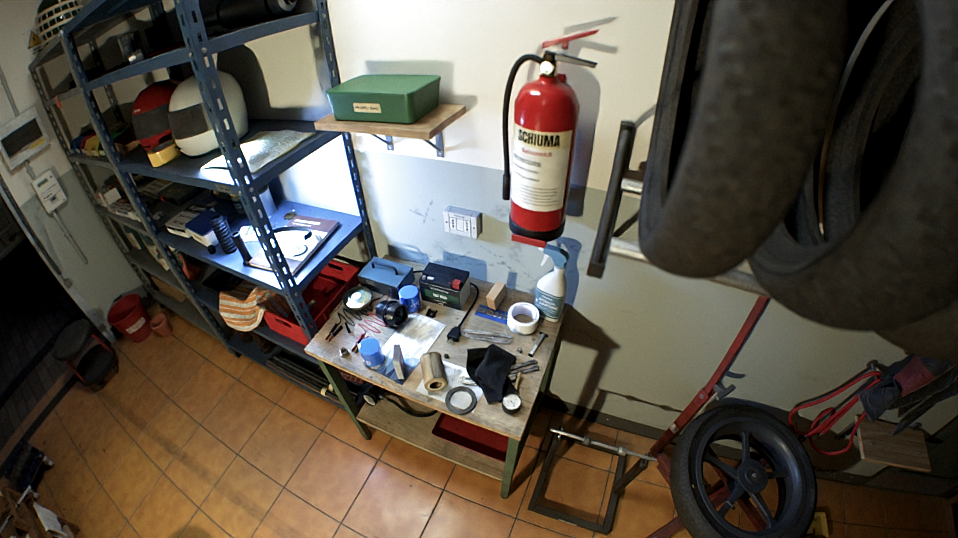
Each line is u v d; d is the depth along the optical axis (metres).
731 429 1.153
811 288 0.337
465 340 1.170
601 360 1.399
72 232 1.642
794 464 1.001
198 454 1.553
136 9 0.976
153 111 1.002
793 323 0.933
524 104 0.735
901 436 0.878
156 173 1.007
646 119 0.786
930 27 0.130
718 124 0.256
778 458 1.068
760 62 0.211
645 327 1.201
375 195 1.302
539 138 0.760
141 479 1.405
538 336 1.173
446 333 1.192
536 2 0.706
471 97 0.926
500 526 1.377
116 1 0.763
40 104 1.216
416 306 1.243
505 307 1.267
